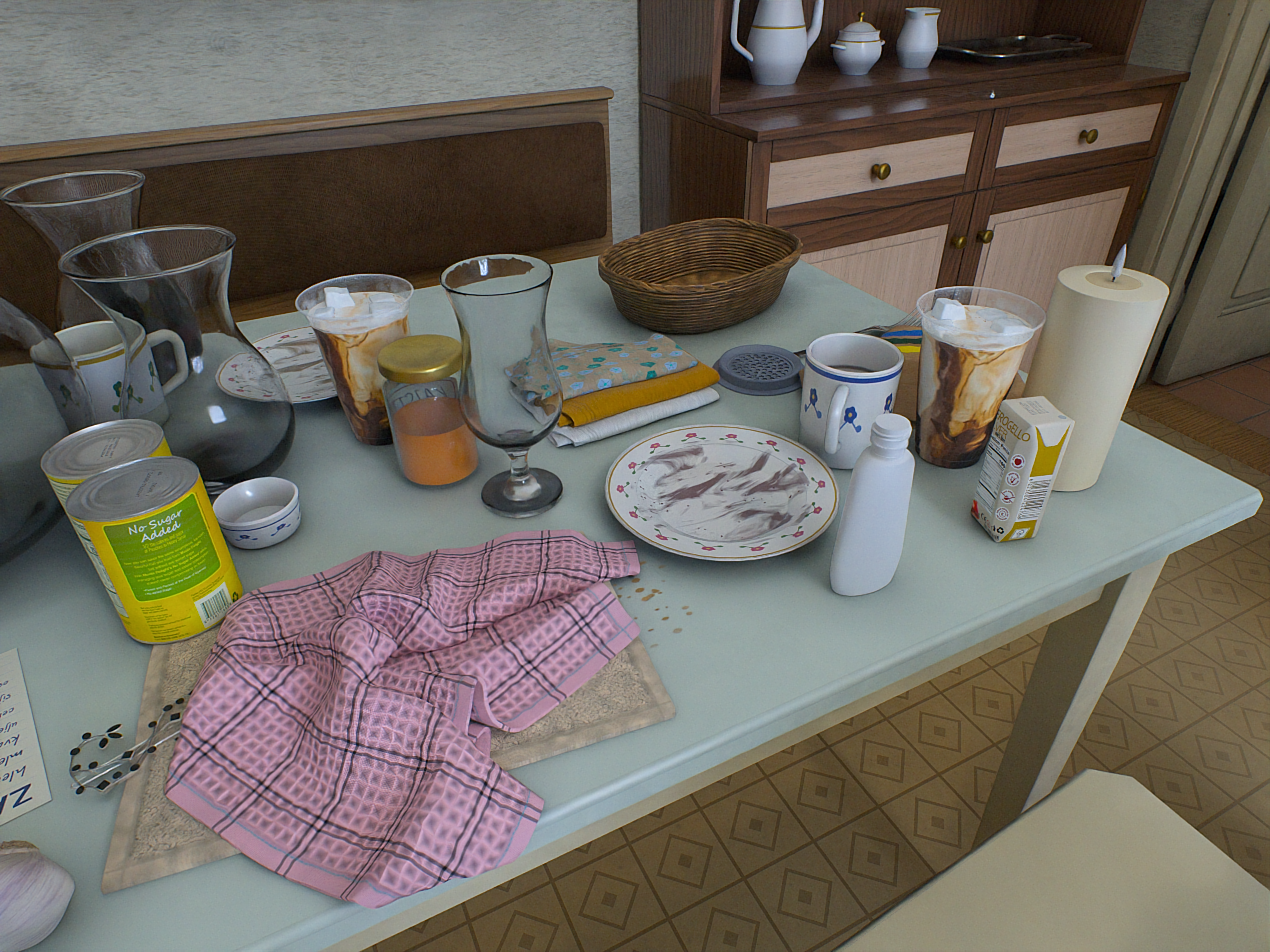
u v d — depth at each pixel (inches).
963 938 25.92
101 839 16.90
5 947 14.37
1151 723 54.48
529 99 58.96
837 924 43.95
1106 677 32.05
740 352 34.52
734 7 58.41
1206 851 28.20
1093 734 53.82
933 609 22.08
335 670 18.72
